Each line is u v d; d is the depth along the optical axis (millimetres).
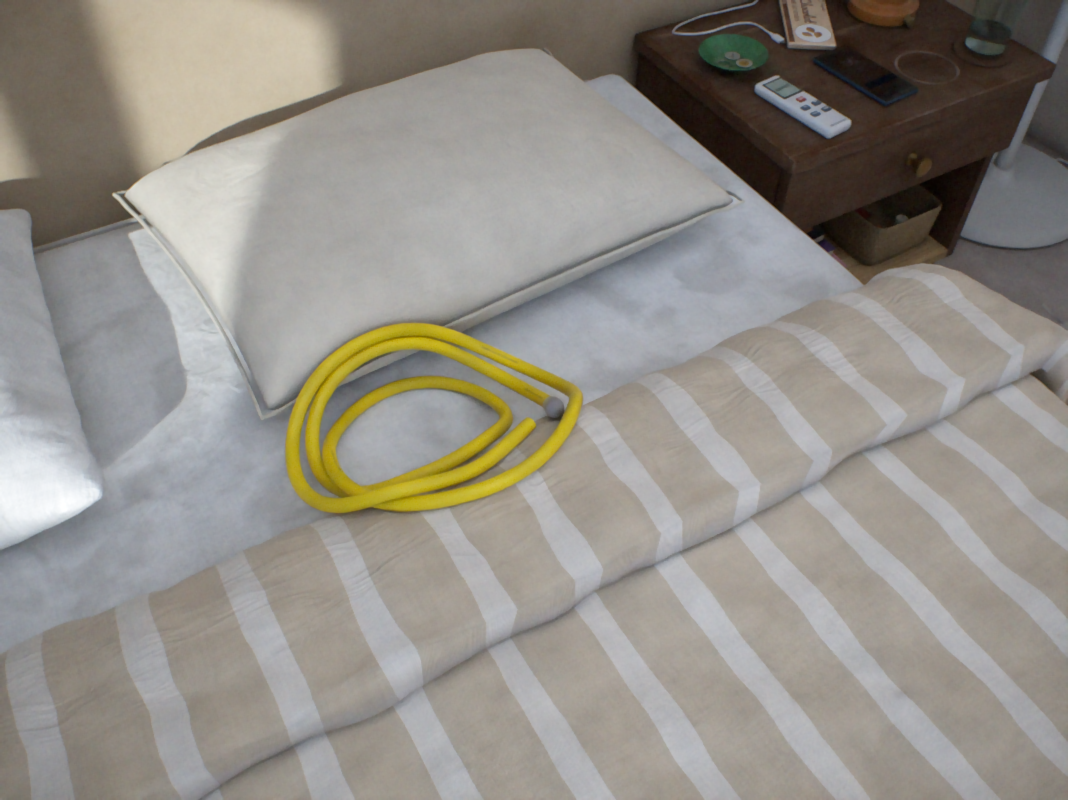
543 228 1086
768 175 1452
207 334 1131
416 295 1027
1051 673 842
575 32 1533
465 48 1450
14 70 1154
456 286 1047
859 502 955
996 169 2100
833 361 1002
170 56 1236
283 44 1302
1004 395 1039
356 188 1078
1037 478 976
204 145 1338
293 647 785
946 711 809
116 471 1001
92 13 1157
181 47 1236
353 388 1081
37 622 889
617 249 1140
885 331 1028
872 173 1510
